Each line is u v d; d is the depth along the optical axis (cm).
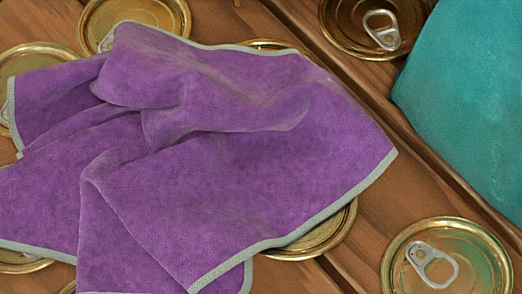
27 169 70.6
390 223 70.4
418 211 70.8
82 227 69.3
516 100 63.1
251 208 70.8
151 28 77.4
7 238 70.0
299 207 70.6
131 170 68.4
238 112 69.5
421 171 72.4
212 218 68.7
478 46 64.5
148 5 80.5
